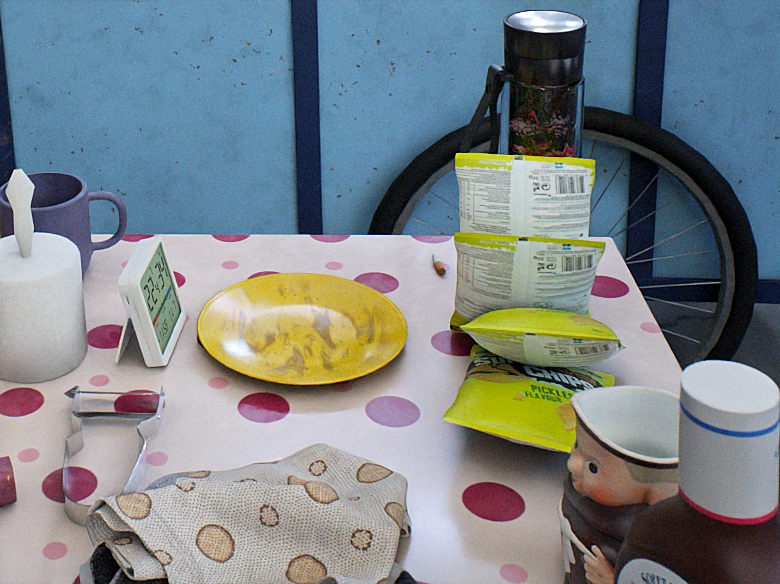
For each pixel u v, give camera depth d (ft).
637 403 2.522
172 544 2.653
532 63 3.349
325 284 3.753
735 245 6.353
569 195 3.327
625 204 6.581
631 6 6.257
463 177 3.419
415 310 3.658
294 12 6.485
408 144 6.648
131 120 6.834
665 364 3.331
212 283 3.888
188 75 6.705
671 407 2.485
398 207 6.540
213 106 6.740
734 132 6.382
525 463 2.984
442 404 3.220
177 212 6.967
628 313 3.574
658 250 6.634
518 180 3.356
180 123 6.798
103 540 2.707
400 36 6.471
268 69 6.630
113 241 3.994
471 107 6.536
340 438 3.114
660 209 6.562
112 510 2.701
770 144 6.376
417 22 6.435
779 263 6.562
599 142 6.497
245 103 6.708
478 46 6.429
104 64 6.754
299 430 3.155
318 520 2.656
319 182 6.761
